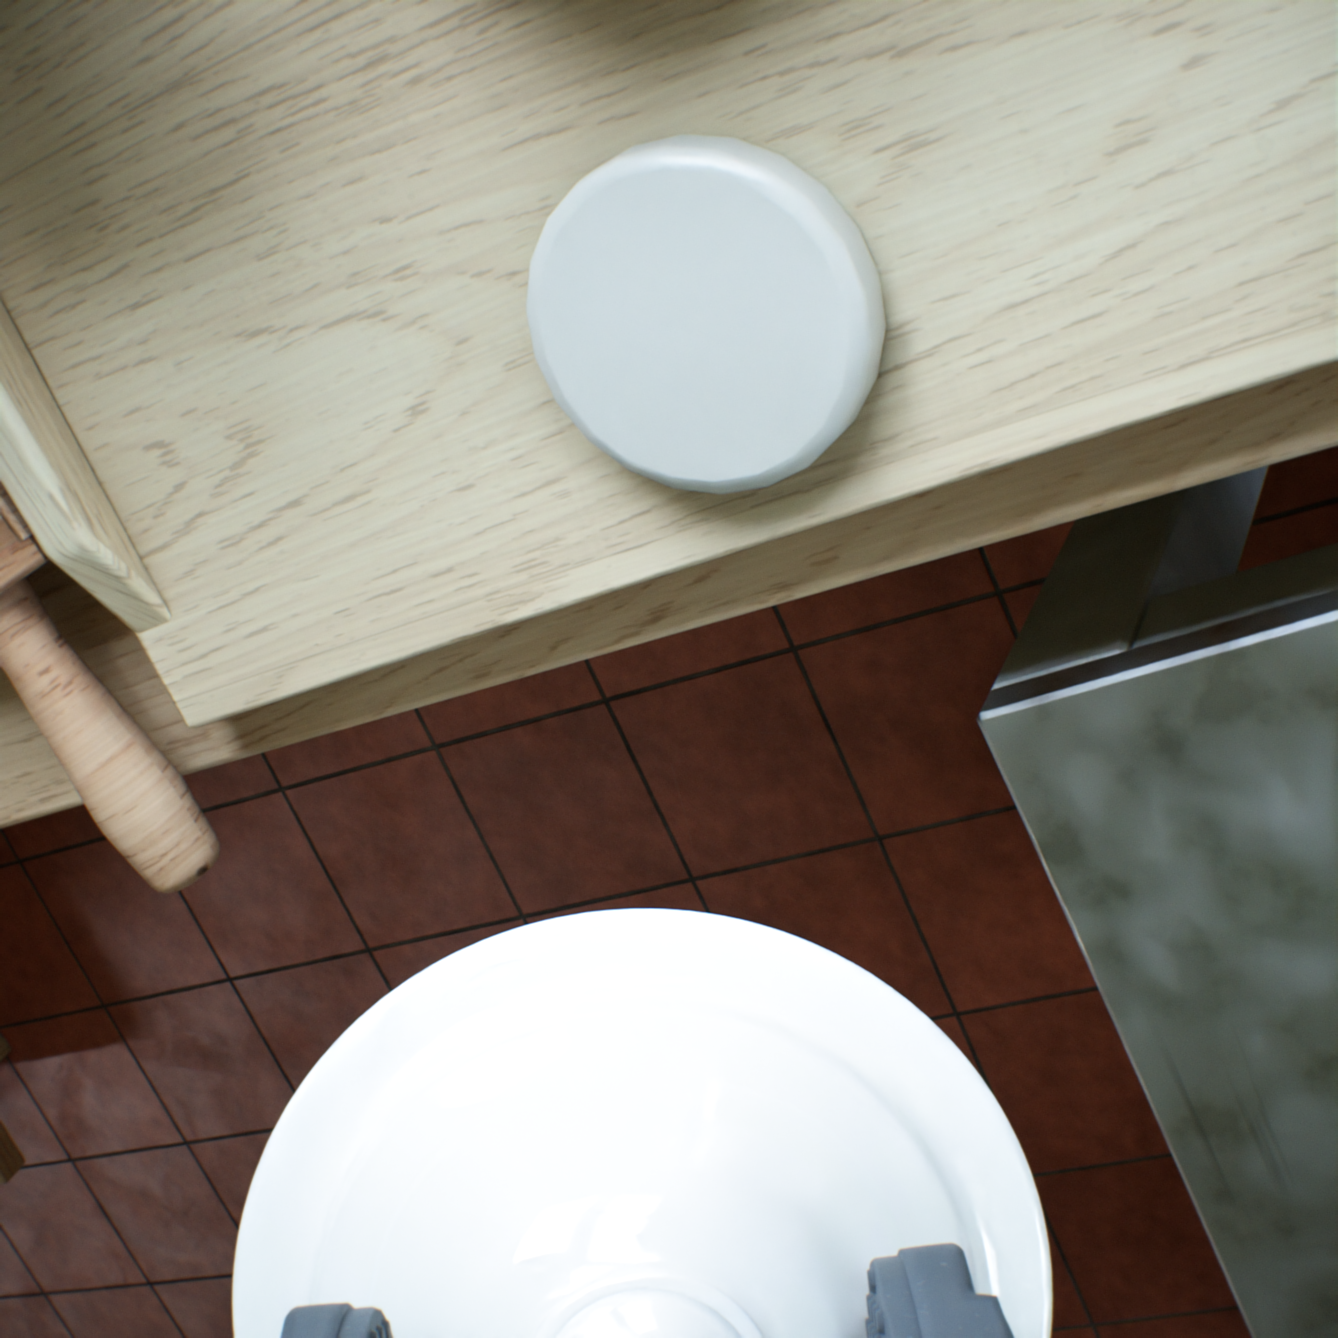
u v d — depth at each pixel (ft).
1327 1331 1.970
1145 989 1.869
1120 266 1.406
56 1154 6.522
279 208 1.609
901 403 1.506
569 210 1.478
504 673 1.813
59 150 1.654
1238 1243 1.959
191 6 1.556
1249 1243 1.954
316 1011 5.819
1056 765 1.800
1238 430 1.496
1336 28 1.286
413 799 5.359
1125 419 1.453
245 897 5.719
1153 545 1.982
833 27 1.400
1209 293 1.393
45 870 5.953
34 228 1.696
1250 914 1.798
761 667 4.834
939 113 1.402
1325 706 1.690
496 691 5.120
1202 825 1.777
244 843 5.631
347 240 1.601
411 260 1.590
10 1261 6.878
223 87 1.578
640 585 1.727
